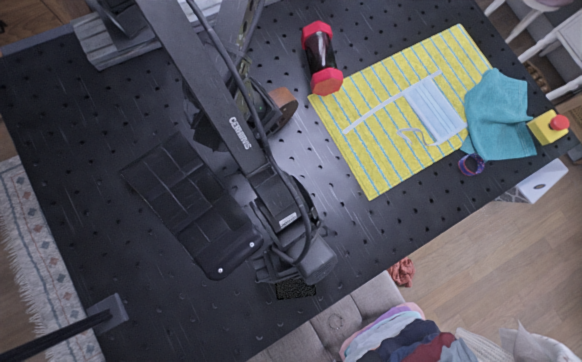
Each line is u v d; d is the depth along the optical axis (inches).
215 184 24.58
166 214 23.67
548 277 59.86
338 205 25.91
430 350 25.28
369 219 25.93
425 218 26.50
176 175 24.15
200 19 9.71
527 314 57.71
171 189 24.00
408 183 27.07
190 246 23.56
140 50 26.55
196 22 26.97
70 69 26.04
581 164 64.96
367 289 37.89
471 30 31.73
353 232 25.52
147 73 27.02
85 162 24.43
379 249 25.43
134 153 25.02
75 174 24.13
